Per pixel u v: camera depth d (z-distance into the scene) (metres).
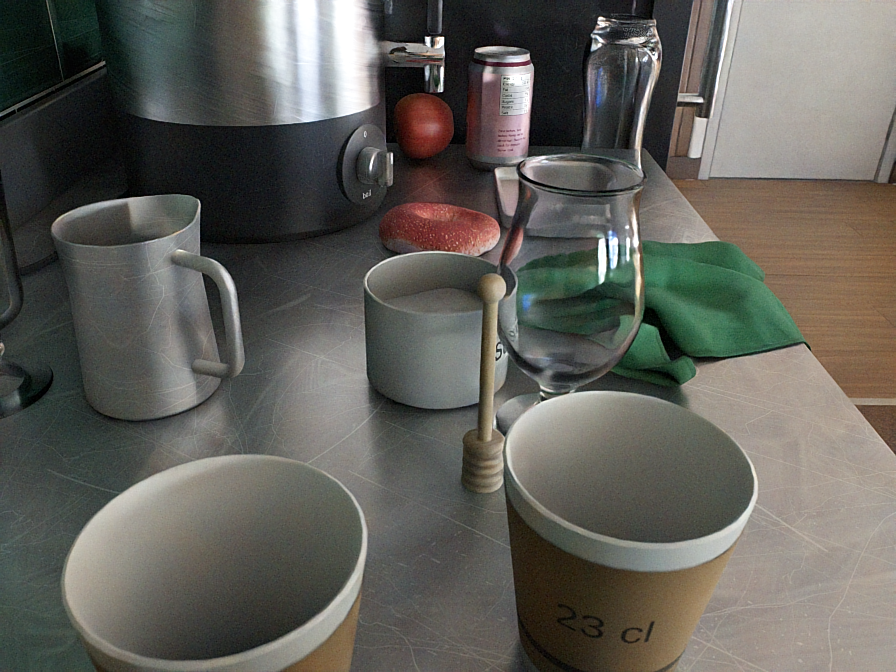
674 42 0.923
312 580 0.258
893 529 0.361
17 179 0.649
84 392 0.443
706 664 0.295
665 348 0.503
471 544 0.346
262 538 0.259
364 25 0.610
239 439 0.409
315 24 0.572
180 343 0.411
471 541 0.348
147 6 0.551
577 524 0.305
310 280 0.578
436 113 0.812
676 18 0.910
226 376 0.409
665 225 0.695
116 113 0.635
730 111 3.625
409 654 0.295
